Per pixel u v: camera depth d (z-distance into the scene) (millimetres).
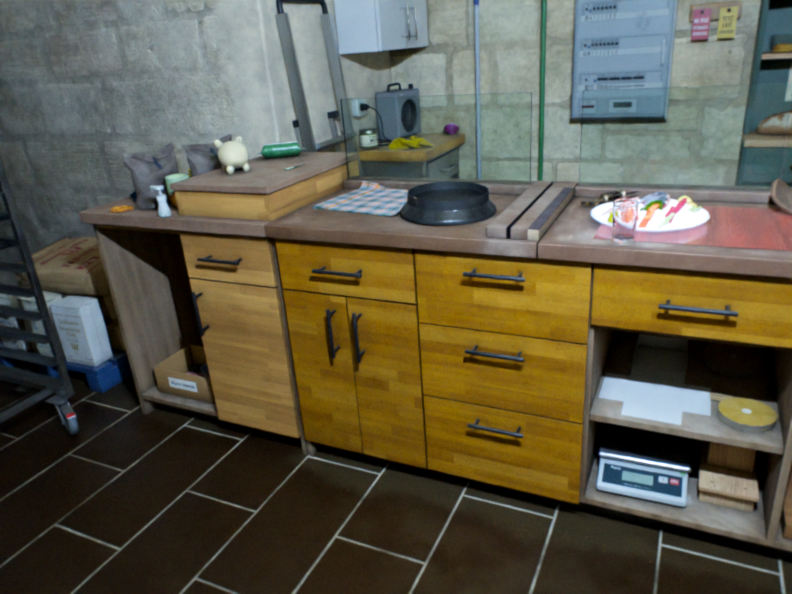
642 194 1878
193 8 2574
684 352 2026
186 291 2779
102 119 3034
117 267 2428
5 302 2933
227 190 1975
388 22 2907
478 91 3248
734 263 1384
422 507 2000
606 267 1536
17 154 3401
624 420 1706
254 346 2175
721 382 1846
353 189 2299
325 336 2016
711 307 1465
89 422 2618
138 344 2563
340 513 2001
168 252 2658
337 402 2106
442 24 3288
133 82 2862
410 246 1723
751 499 1706
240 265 2058
